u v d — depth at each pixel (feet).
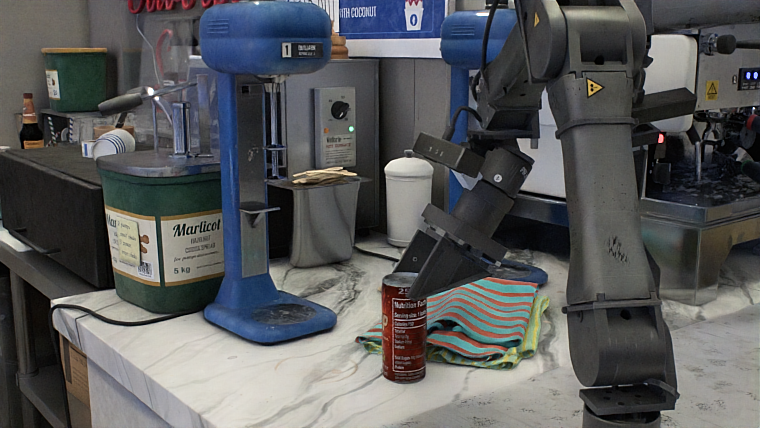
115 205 4.055
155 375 3.252
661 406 2.169
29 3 9.953
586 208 2.223
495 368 3.300
